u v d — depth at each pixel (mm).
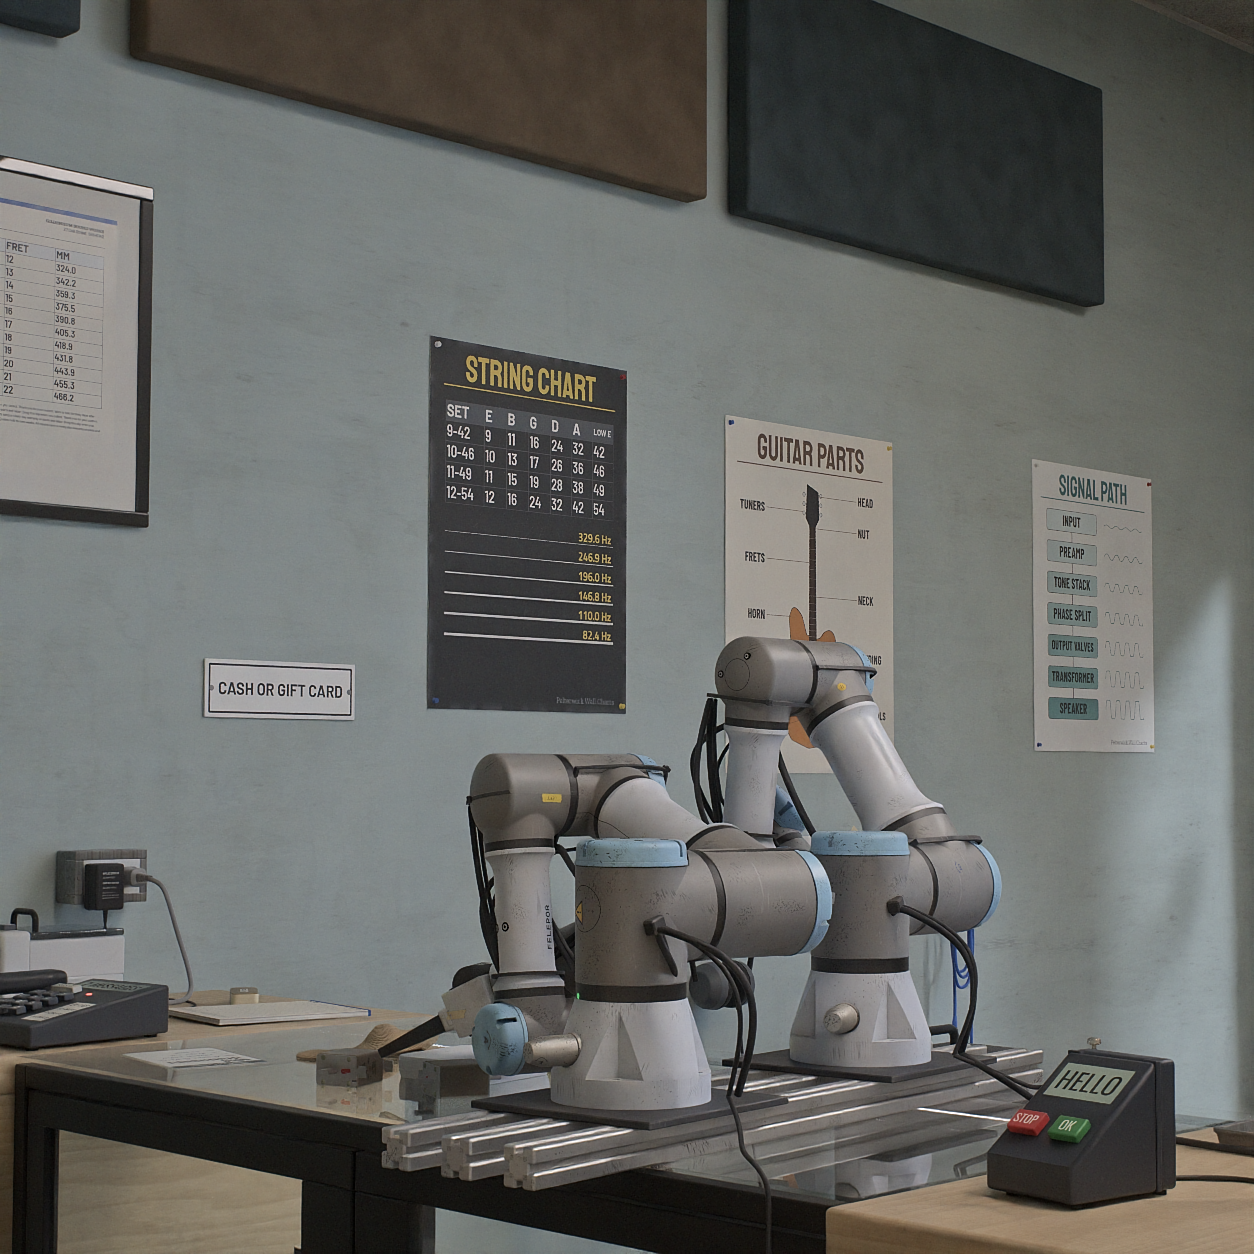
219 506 3144
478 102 3444
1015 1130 1605
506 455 3527
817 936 1888
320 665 3251
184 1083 2525
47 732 2938
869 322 4191
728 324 3912
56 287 2960
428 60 3376
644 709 3726
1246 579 5127
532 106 3524
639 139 3692
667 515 3784
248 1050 2588
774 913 1854
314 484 3262
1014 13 4566
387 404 3365
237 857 3141
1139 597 4801
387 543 3354
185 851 3081
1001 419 4476
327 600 3270
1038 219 4497
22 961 2714
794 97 3976
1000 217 4405
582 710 3621
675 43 3763
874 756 2208
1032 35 4608
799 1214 1625
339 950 3260
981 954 4356
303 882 3219
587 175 3656
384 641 3342
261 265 3212
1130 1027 4714
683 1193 1705
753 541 3931
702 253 3873
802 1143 3962
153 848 3045
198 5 3085
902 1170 3639
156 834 3049
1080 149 4615
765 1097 1827
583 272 3667
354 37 3277
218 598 3136
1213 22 5036
